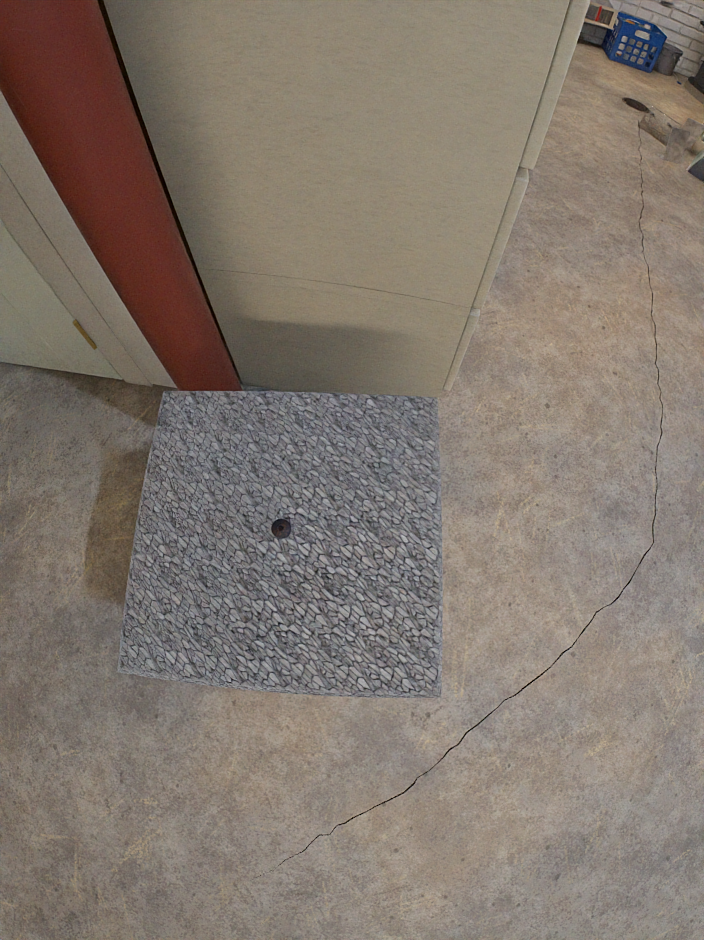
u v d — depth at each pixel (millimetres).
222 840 644
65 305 699
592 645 773
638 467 905
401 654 319
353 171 430
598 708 729
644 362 1008
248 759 703
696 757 678
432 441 379
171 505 358
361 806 675
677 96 1770
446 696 747
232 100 361
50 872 589
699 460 913
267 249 571
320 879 621
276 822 661
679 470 903
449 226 476
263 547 347
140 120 466
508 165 380
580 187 1276
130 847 627
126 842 630
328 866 631
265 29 286
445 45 279
